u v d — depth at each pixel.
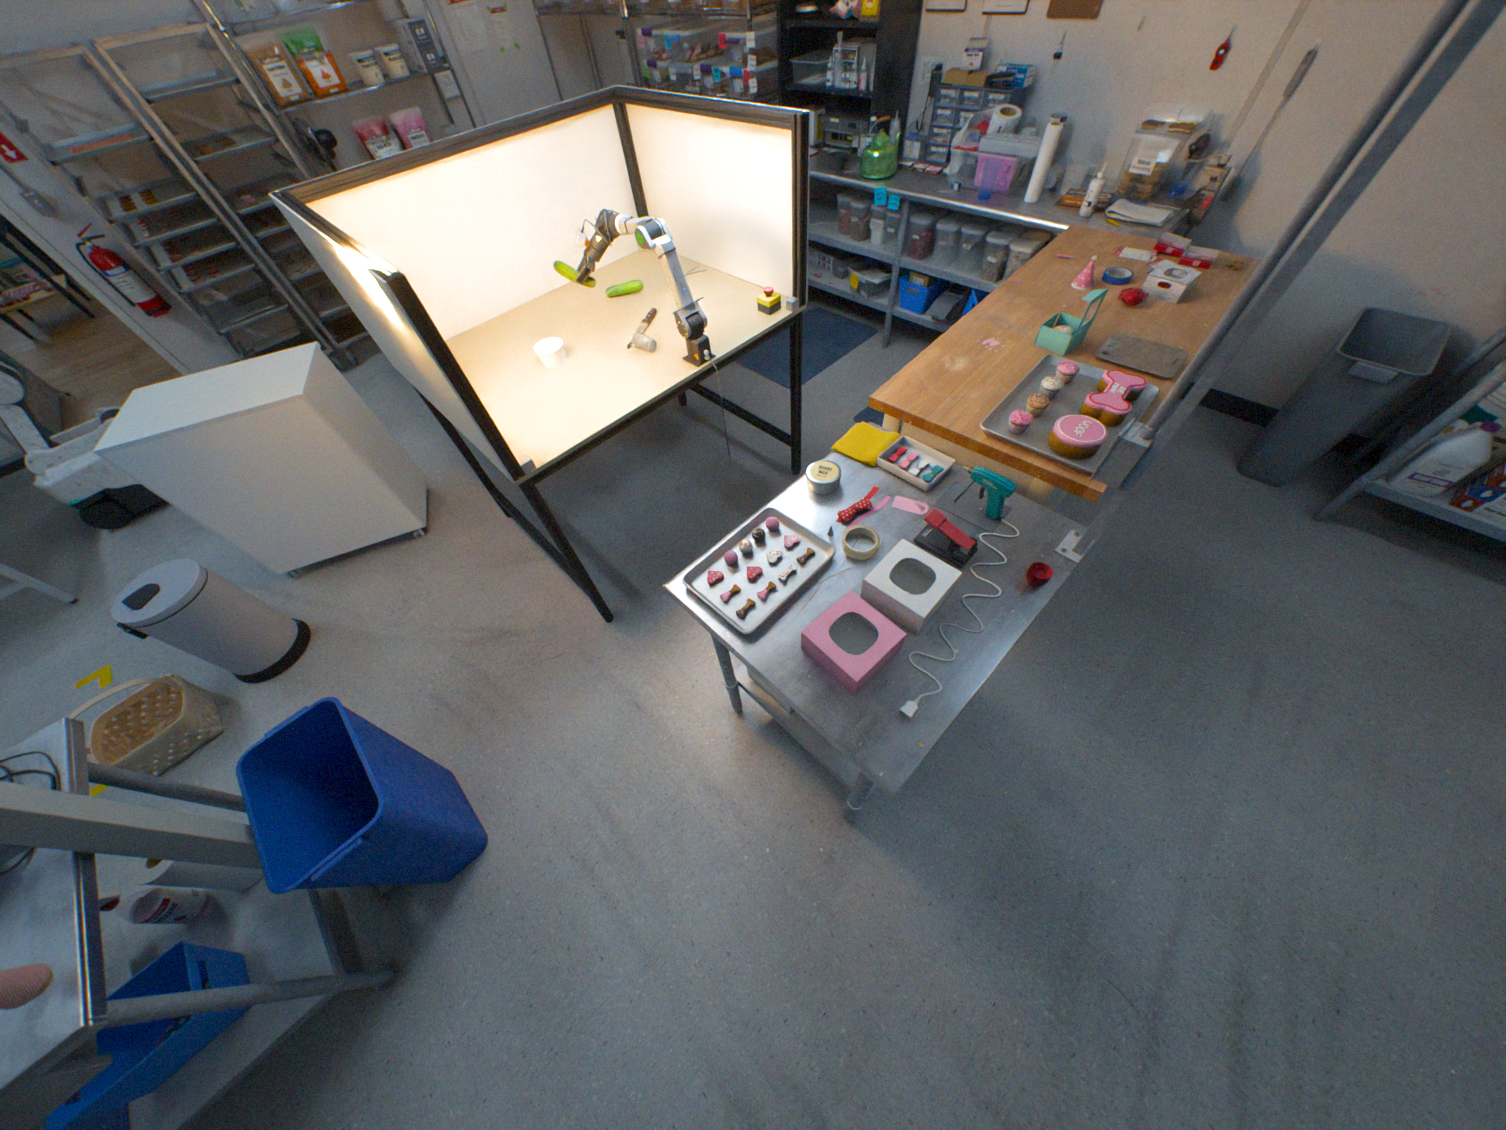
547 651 2.178
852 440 1.454
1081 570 2.169
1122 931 1.442
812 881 1.585
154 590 1.866
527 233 2.049
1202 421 2.639
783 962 1.472
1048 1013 1.355
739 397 3.147
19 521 3.081
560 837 1.730
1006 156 2.318
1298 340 2.299
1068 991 1.378
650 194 2.224
